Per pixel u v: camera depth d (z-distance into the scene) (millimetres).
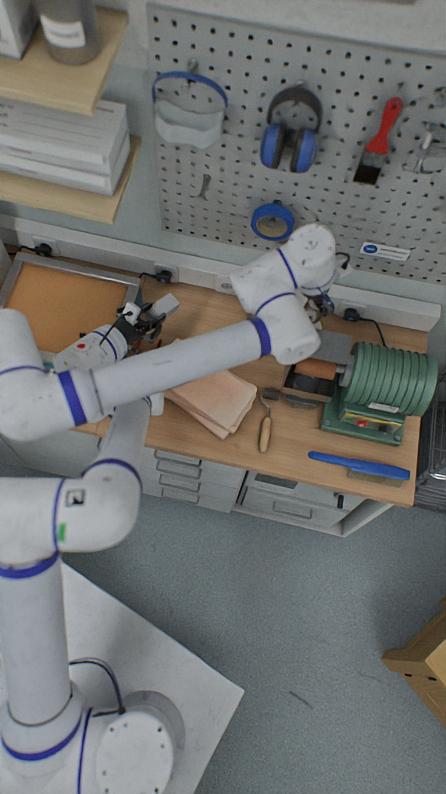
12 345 1136
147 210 1722
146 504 2528
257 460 1688
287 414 1749
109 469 1052
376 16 1108
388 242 1594
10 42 1104
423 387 1499
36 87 1109
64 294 1740
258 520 2517
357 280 1800
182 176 1539
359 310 1829
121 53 1287
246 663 2300
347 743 2211
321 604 2393
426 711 2262
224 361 1198
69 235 1872
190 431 1717
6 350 1128
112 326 1450
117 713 1277
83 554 2439
